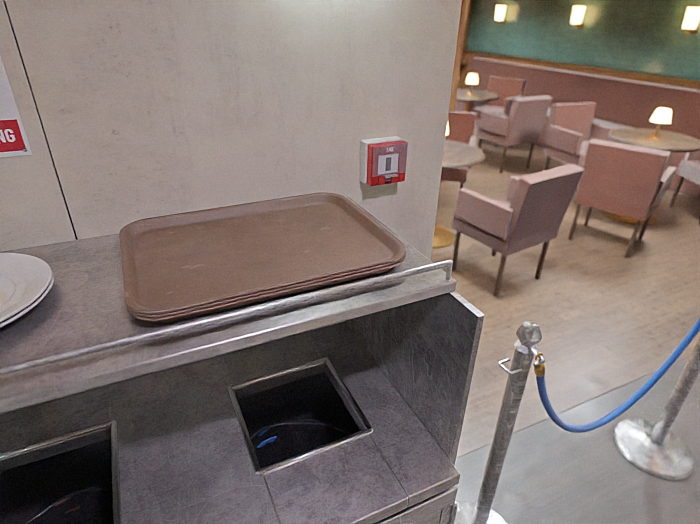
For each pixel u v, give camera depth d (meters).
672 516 1.778
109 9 0.703
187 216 0.859
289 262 0.738
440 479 0.796
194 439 0.862
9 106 0.703
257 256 0.754
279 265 0.729
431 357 0.821
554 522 1.751
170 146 0.829
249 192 0.933
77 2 0.683
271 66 0.841
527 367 1.234
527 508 1.799
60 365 0.543
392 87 0.962
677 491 1.871
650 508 1.805
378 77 0.939
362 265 0.695
